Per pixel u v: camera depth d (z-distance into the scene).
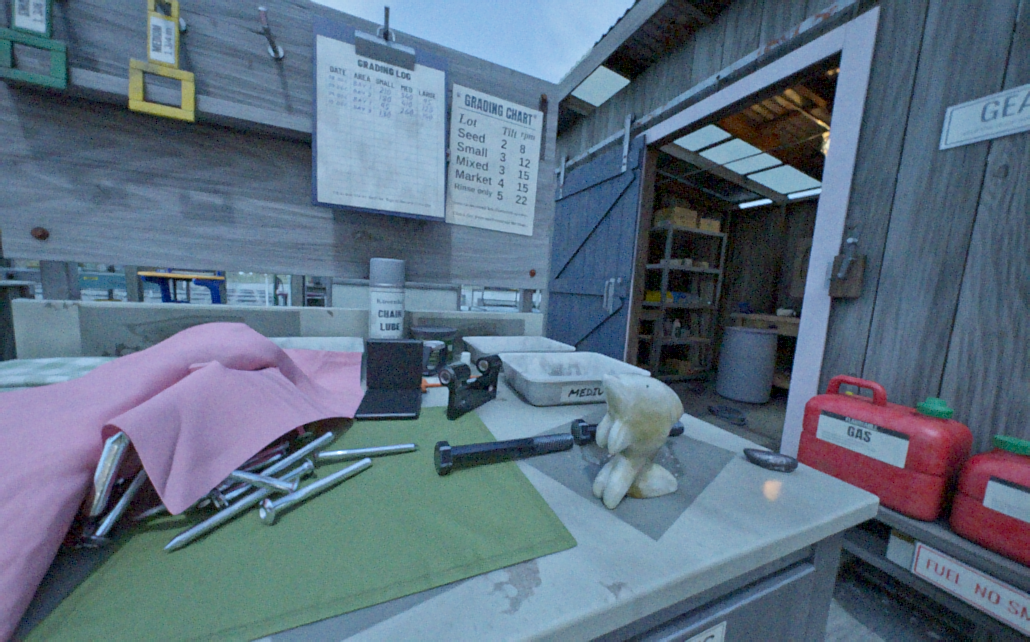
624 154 2.355
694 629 0.230
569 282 3.000
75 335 0.525
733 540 0.227
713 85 1.826
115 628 0.149
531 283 0.817
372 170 0.600
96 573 0.175
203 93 0.545
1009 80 0.976
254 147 0.579
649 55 2.317
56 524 0.161
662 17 2.027
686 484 0.292
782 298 4.020
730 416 2.860
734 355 3.389
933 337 1.103
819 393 1.380
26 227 0.489
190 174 0.551
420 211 0.634
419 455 0.311
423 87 0.632
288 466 0.258
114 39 0.499
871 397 1.237
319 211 0.628
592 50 2.328
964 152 1.049
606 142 2.573
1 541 0.146
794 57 1.458
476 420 0.401
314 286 4.966
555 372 0.612
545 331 3.553
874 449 1.037
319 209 0.627
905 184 1.164
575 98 2.835
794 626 0.286
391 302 0.626
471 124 0.714
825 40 1.359
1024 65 0.954
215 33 0.541
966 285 1.043
